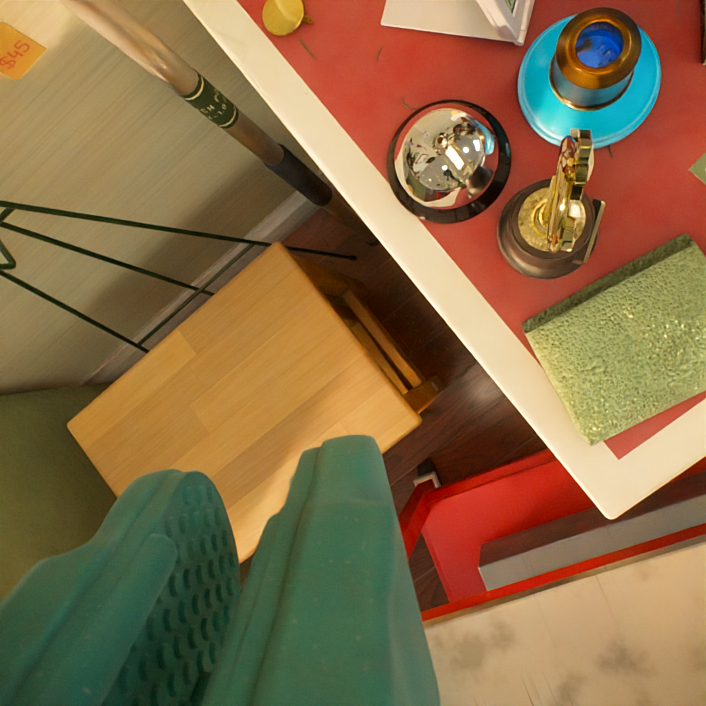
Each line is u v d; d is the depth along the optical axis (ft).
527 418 1.529
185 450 2.707
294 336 2.600
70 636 0.228
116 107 2.194
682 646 1.487
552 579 1.617
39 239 2.367
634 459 1.475
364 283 4.075
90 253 2.602
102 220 2.396
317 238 4.135
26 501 2.995
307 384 2.591
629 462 1.477
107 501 3.447
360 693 0.171
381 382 2.528
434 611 1.711
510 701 1.570
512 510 3.198
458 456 3.967
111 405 2.776
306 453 0.328
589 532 2.807
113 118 2.230
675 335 1.381
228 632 0.214
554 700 1.549
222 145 2.837
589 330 1.421
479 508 3.232
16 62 1.574
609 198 1.478
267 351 2.625
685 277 1.380
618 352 1.406
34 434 3.339
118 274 3.215
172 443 2.719
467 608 1.632
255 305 2.633
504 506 3.206
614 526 2.785
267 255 2.619
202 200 3.139
